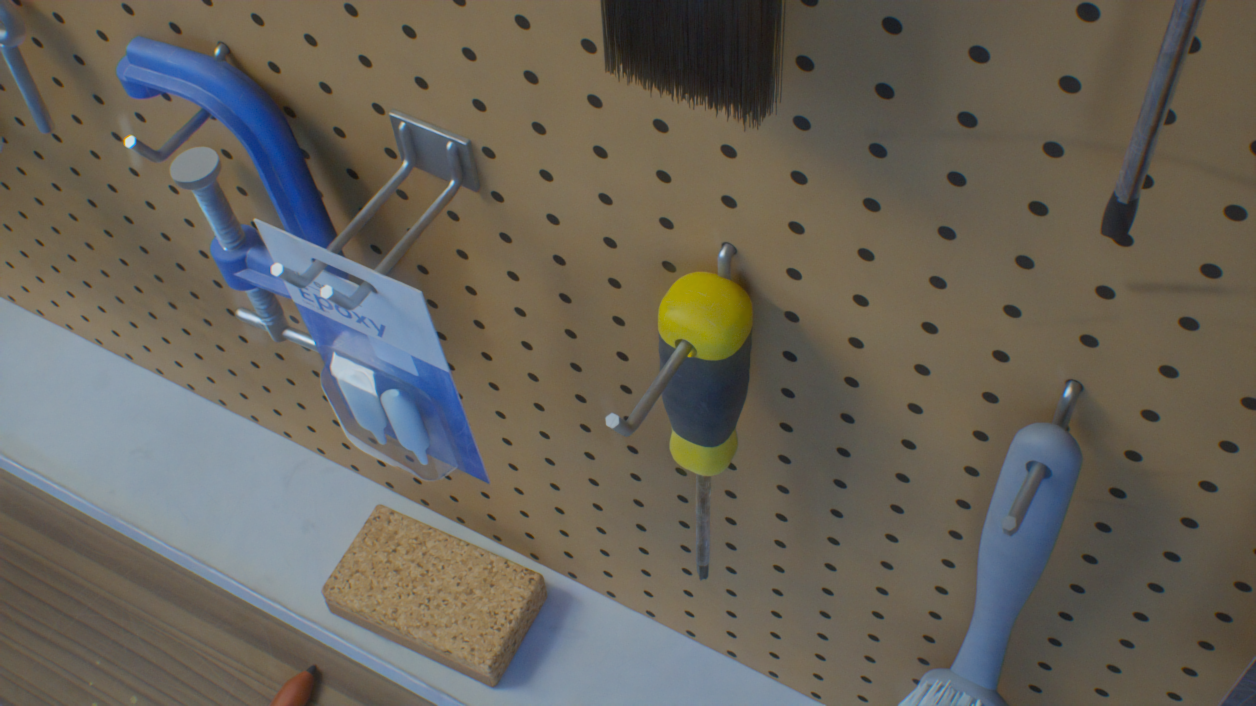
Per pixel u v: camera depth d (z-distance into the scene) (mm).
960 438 553
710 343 528
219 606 1186
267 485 912
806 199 493
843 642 741
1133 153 365
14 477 1265
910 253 487
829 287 523
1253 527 504
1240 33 361
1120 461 514
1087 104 402
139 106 688
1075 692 657
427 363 587
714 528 717
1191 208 411
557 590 861
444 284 668
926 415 553
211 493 911
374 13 537
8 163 821
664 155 514
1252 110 376
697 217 531
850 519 642
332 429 878
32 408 954
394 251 563
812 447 612
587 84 506
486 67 528
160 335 905
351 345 613
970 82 417
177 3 601
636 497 735
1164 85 346
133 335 930
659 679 827
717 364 537
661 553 772
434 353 575
